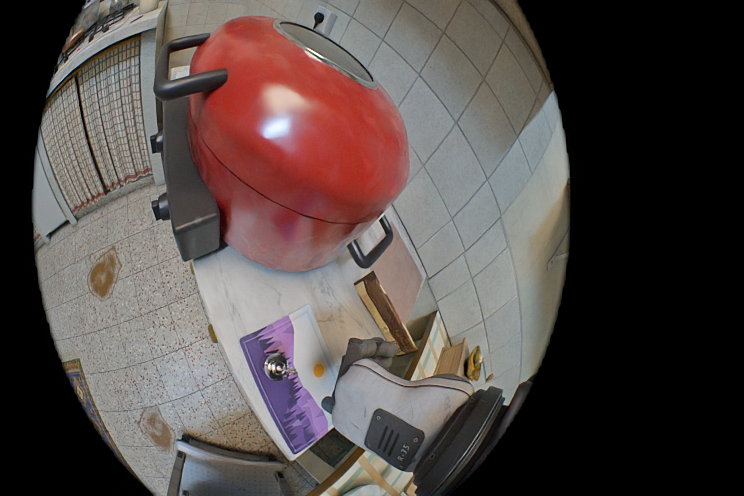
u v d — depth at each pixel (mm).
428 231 458
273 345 240
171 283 785
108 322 444
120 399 261
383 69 459
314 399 216
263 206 179
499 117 208
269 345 238
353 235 235
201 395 582
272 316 263
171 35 757
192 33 863
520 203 187
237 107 137
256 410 180
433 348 363
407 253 473
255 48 148
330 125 148
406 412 57
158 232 860
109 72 324
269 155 143
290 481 440
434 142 395
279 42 168
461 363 252
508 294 216
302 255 238
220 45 149
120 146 610
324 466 218
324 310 302
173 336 664
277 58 149
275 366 182
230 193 184
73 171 327
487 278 293
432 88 357
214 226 202
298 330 266
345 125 152
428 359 339
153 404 401
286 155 142
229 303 244
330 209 174
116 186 704
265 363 190
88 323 321
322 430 189
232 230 225
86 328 291
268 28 185
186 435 406
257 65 139
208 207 194
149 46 417
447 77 309
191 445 330
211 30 945
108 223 666
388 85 463
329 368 251
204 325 777
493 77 187
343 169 155
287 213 180
